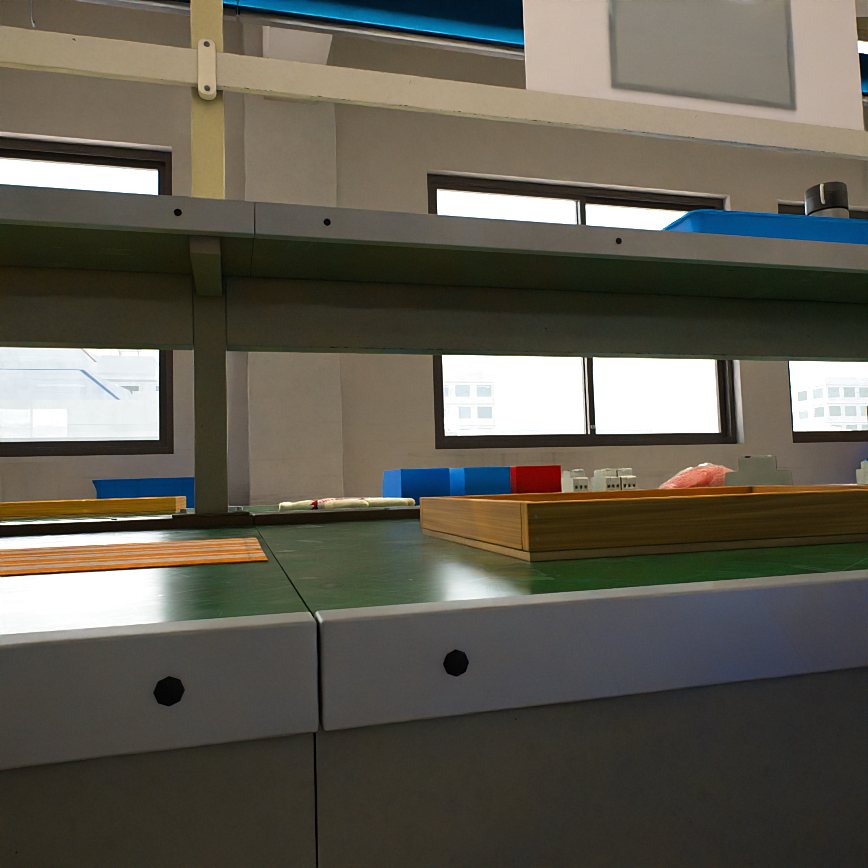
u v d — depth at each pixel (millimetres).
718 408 5214
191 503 3567
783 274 1017
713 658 272
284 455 4018
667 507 421
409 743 260
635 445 4947
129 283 909
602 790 278
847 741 309
